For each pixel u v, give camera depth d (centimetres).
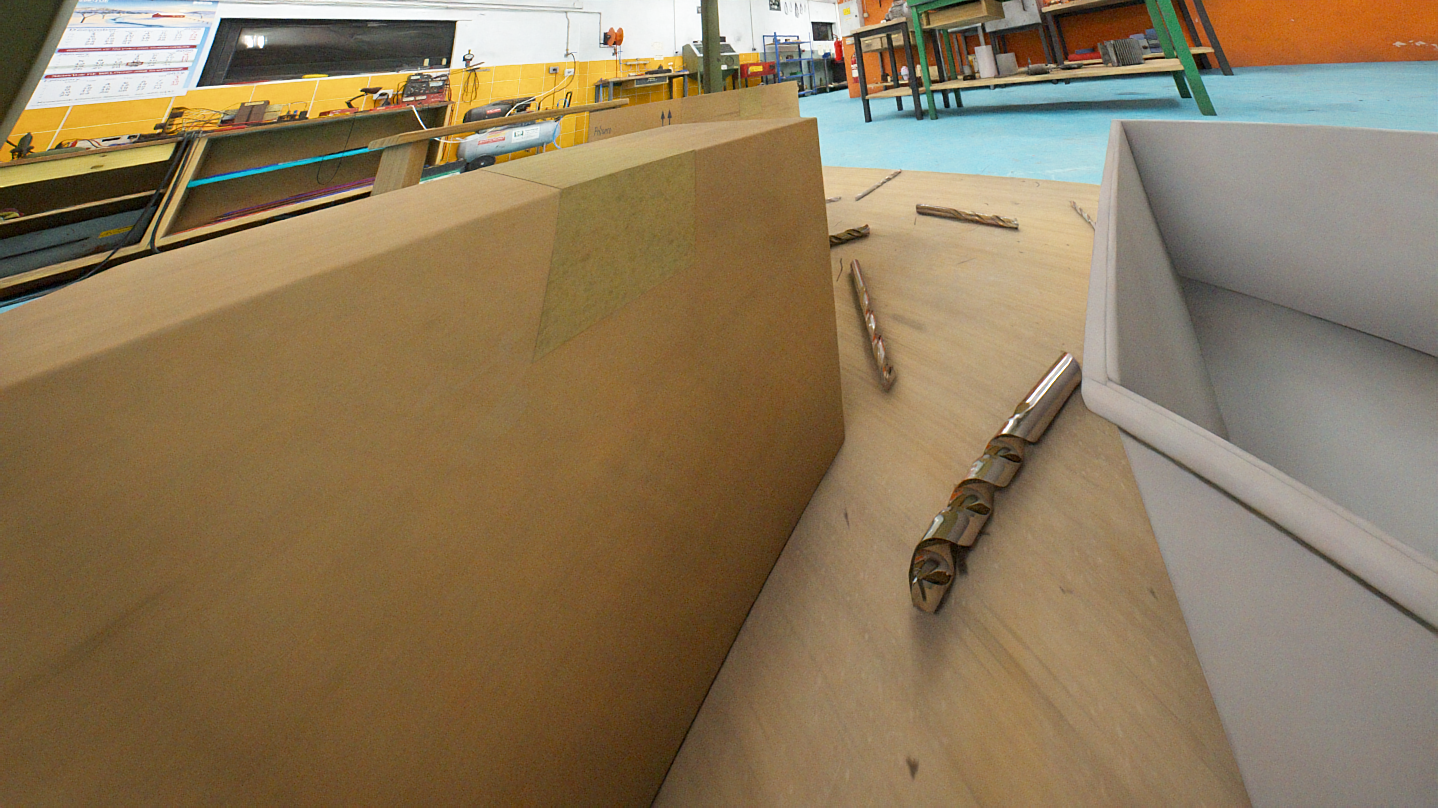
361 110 400.1
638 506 14.4
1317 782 7.3
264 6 385.0
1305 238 26.3
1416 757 6.9
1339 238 25.6
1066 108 205.0
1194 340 22.7
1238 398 21.1
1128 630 15.1
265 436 10.5
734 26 750.6
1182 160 29.4
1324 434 20.0
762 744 14.5
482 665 12.2
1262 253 27.2
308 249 14.2
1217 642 7.8
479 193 17.3
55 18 51.6
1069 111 195.1
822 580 16.7
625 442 14.2
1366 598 6.9
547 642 12.9
